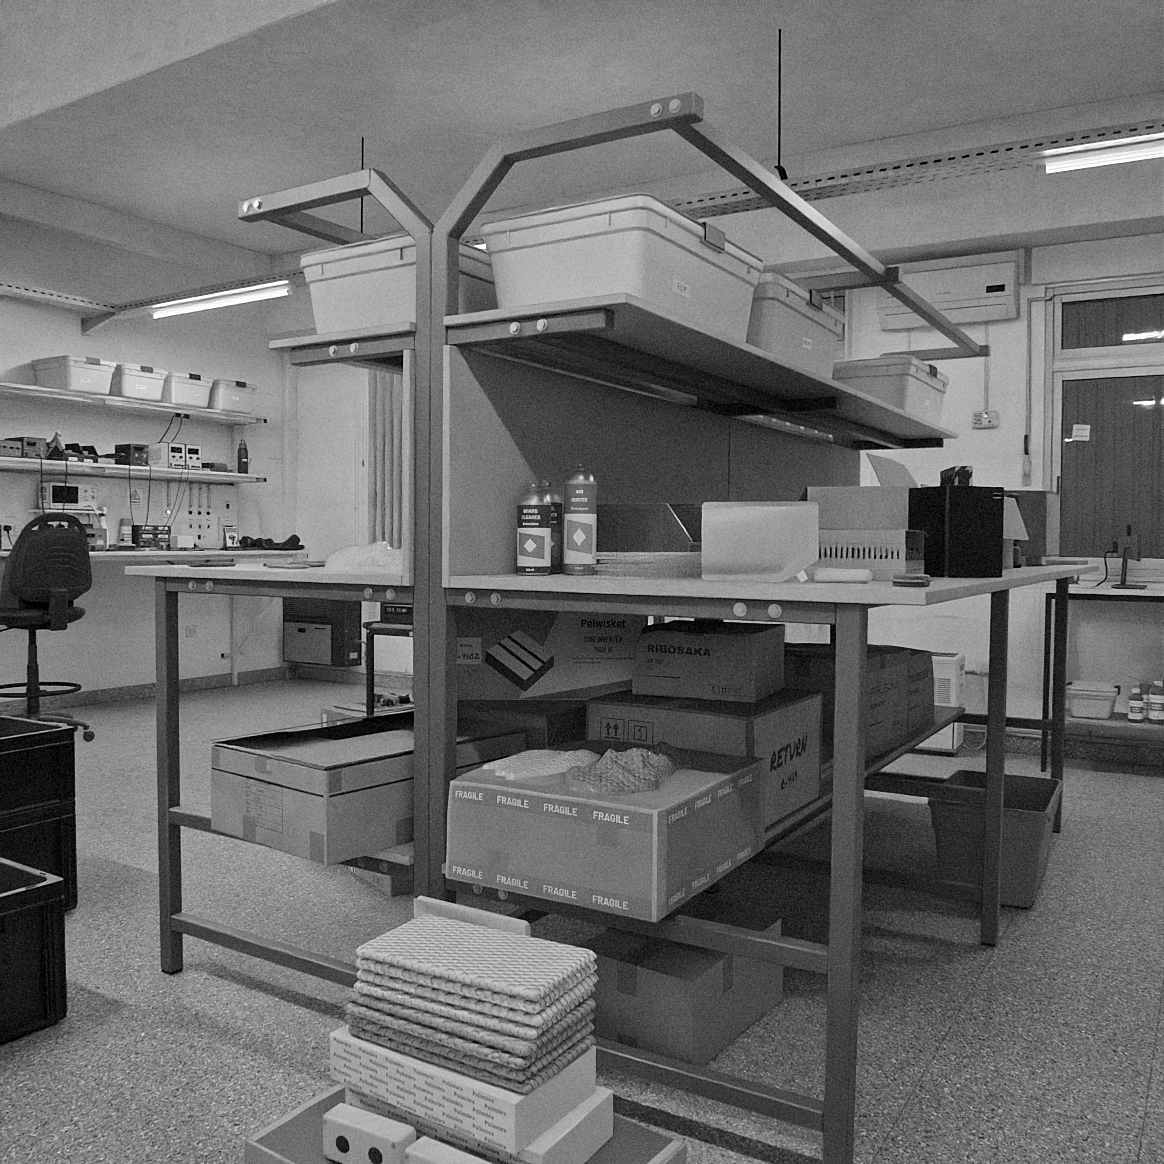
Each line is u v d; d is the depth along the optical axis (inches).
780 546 71.15
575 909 74.50
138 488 266.72
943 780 158.85
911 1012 92.40
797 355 102.27
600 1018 85.77
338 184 84.71
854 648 63.42
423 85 185.48
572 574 83.26
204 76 128.43
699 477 115.85
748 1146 71.47
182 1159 68.89
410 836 85.82
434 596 80.42
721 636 95.12
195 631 285.19
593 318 72.53
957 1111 75.79
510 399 85.20
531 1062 47.00
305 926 112.32
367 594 83.83
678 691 96.78
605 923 73.22
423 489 80.74
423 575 80.94
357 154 219.49
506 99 191.46
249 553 261.80
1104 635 200.22
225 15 119.20
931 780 159.80
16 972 85.09
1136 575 198.06
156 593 98.13
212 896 121.25
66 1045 84.30
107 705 258.49
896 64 174.82
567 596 74.20
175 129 205.12
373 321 87.28
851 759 63.67
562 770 79.35
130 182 236.01
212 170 228.71
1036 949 106.76
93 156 219.32
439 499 79.94
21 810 109.11
